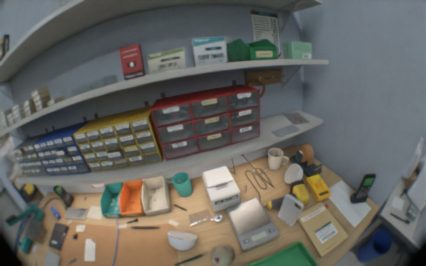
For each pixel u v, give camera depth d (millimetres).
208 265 266
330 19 405
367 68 320
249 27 522
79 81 389
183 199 540
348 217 278
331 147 564
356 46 338
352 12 291
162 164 418
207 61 398
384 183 251
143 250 299
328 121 571
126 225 389
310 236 277
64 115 396
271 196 498
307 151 571
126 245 303
